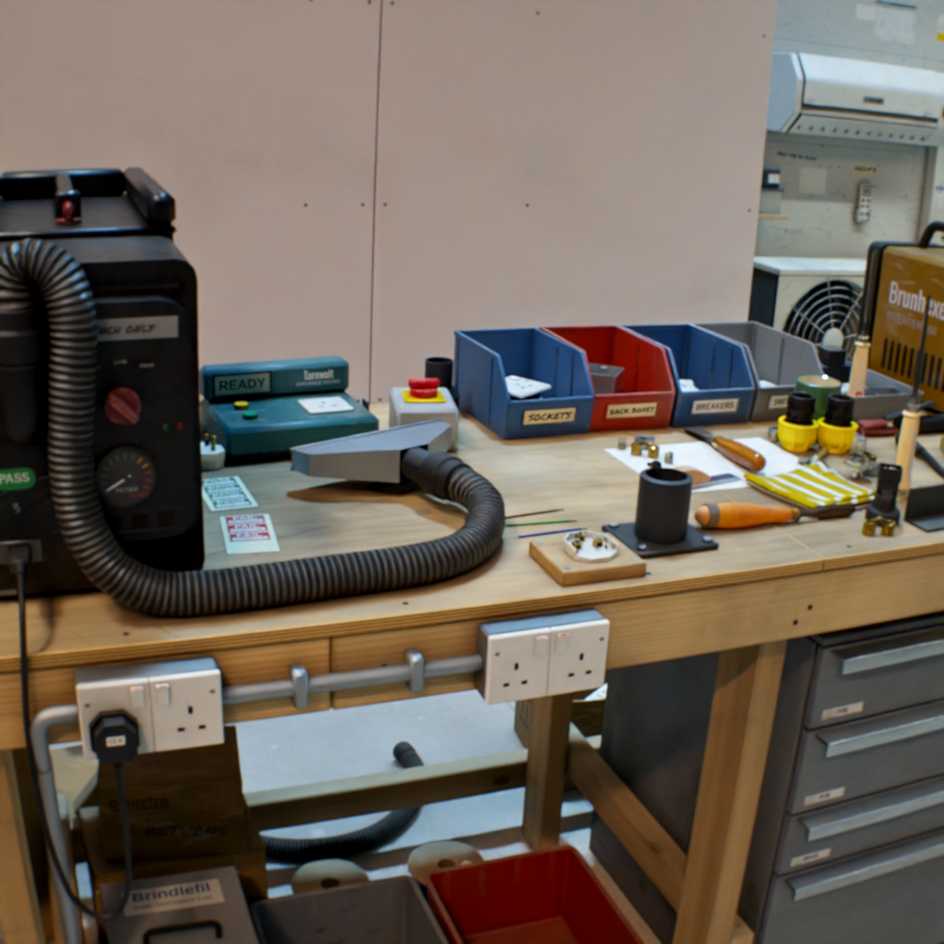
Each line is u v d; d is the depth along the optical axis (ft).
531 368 6.870
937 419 6.640
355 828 7.851
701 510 4.990
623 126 10.316
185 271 3.860
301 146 9.346
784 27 13.241
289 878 7.285
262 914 6.267
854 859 5.820
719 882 5.465
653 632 4.581
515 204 10.194
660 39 10.162
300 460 5.167
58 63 8.424
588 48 9.950
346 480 5.418
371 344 10.142
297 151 9.348
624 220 10.629
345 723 9.159
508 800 8.270
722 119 10.651
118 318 3.732
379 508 5.098
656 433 6.375
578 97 10.070
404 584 4.278
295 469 5.204
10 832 4.011
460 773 7.548
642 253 10.808
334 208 9.621
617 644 4.534
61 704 3.735
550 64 9.876
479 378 6.359
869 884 5.964
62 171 5.258
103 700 3.675
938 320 6.911
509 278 10.406
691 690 6.338
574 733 7.547
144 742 3.778
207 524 4.820
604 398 6.238
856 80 13.059
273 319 9.745
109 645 3.767
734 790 5.292
